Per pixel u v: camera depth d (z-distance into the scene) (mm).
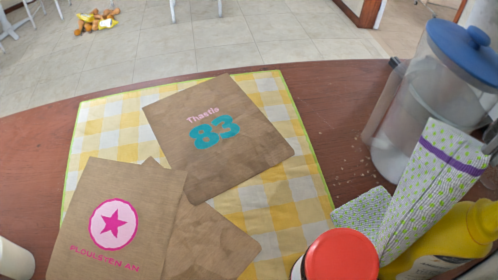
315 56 1919
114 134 423
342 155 408
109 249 315
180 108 453
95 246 316
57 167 386
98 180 373
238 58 1878
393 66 533
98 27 2127
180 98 466
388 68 540
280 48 1960
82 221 334
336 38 2083
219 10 2169
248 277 306
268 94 476
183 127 430
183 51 1929
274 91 480
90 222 334
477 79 194
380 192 355
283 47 1969
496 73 197
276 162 396
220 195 367
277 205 360
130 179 375
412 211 189
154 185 371
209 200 363
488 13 280
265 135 423
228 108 454
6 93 1743
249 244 328
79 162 391
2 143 411
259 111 451
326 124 442
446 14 2768
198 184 374
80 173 380
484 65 201
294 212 355
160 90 480
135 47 1980
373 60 552
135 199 357
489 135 142
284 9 2340
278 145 413
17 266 254
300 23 2194
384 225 225
